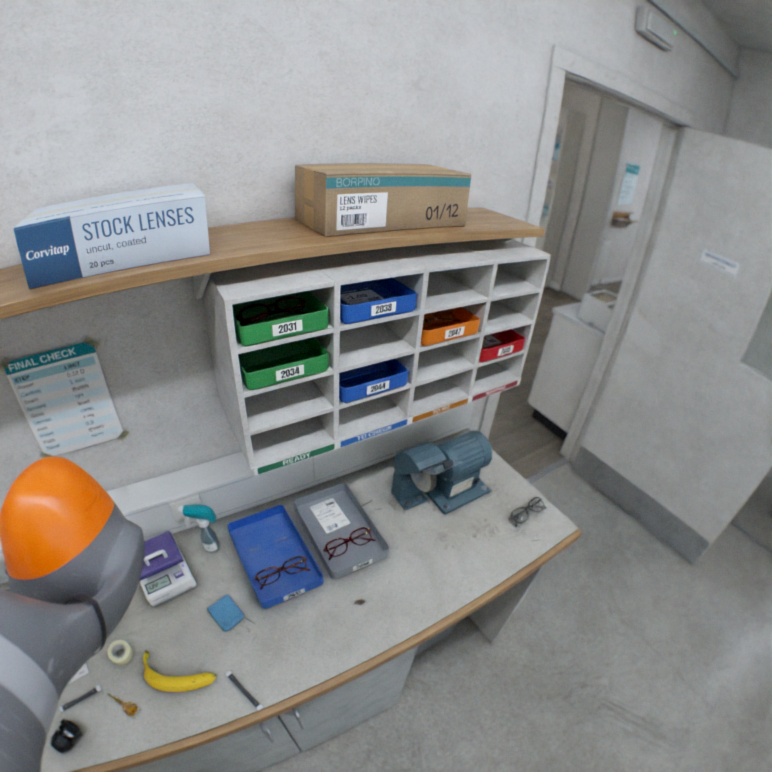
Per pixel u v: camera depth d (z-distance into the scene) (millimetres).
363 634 873
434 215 854
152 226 581
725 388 1663
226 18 601
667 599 1799
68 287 530
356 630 880
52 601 332
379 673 973
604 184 4423
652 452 2086
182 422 1012
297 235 762
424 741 1302
